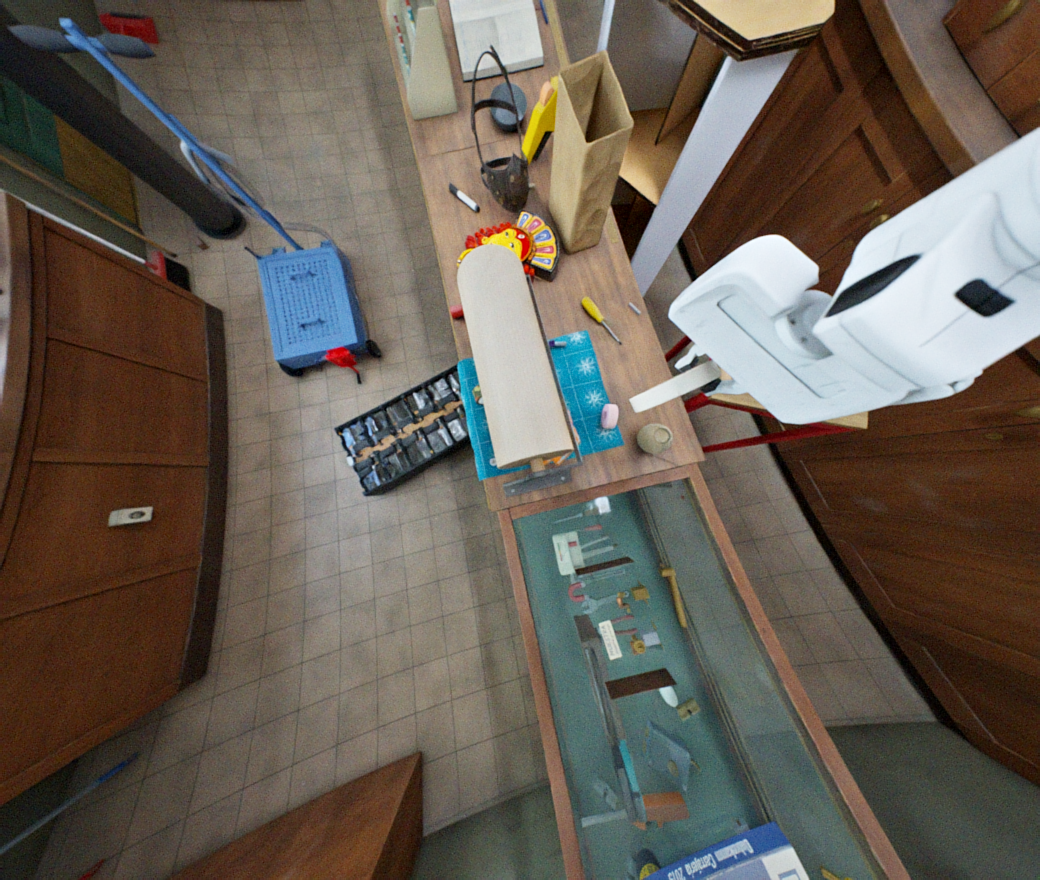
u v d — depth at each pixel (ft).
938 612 3.797
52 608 3.657
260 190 6.721
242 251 6.373
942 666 3.974
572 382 2.307
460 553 4.832
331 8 7.777
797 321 0.695
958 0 3.212
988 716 3.831
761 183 4.378
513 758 4.212
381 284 6.172
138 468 4.361
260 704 4.462
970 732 4.009
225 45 7.510
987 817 3.542
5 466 3.568
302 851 3.703
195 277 6.224
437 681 4.425
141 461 4.376
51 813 3.969
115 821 4.307
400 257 6.324
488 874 3.595
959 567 3.514
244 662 4.586
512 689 4.376
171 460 4.643
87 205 5.540
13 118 5.692
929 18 3.198
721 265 0.733
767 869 1.619
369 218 6.565
